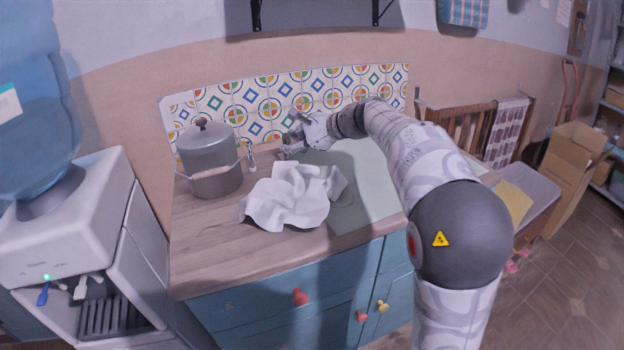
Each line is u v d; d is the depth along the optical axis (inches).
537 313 37.30
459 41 34.87
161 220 32.19
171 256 17.75
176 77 24.26
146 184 28.85
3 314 26.48
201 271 16.69
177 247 18.51
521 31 38.74
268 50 26.55
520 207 33.51
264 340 22.64
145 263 20.40
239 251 18.20
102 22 17.91
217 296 16.83
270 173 26.54
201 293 15.92
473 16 30.18
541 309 37.70
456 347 7.48
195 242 18.96
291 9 24.87
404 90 35.69
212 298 16.76
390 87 34.53
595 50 54.93
